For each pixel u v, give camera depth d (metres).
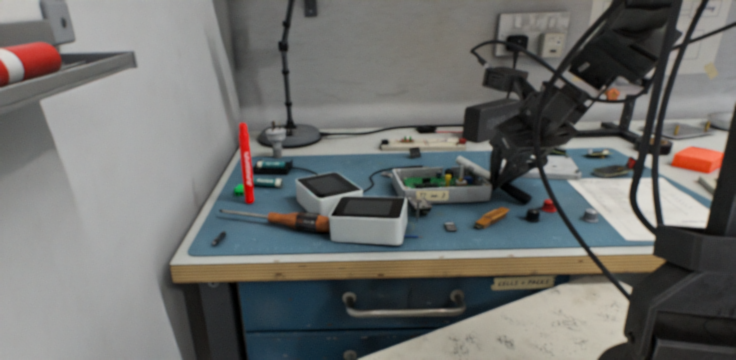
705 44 1.030
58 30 0.344
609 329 0.489
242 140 0.656
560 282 0.592
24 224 0.327
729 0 0.993
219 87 0.902
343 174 0.805
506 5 0.999
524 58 1.045
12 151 0.317
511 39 0.988
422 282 0.593
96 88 0.432
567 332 0.487
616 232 0.585
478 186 0.668
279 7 1.002
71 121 0.389
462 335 0.487
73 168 0.390
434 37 1.027
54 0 0.343
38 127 0.345
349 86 1.072
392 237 0.559
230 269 0.553
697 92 1.075
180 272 0.555
